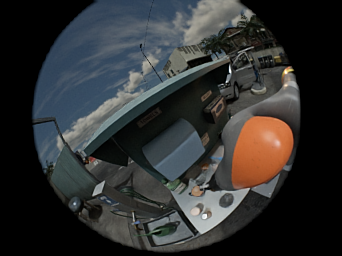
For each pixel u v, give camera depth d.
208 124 0.585
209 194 0.302
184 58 10.228
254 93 1.713
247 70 1.773
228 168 0.092
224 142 0.132
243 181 0.053
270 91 1.067
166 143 0.297
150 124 0.419
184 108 0.490
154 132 0.429
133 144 0.390
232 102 2.463
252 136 0.062
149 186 1.460
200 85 0.533
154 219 0.393
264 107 0.086
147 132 0.415
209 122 0.548
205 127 0.573
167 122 0.454
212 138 0.622
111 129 0.164
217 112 0.520
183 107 0.487
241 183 0.056
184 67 11.386
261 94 1.411
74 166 0.828
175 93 0.461
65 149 0.746
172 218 0.404
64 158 0.680
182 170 0.311
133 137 0.389
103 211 0.649
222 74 0.514
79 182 0.796
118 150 0.336
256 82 1.883
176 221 0.350
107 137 0.161
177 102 0.469
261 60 1.926
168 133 0.325
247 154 0.060
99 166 4.444
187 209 0.270
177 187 0.381
